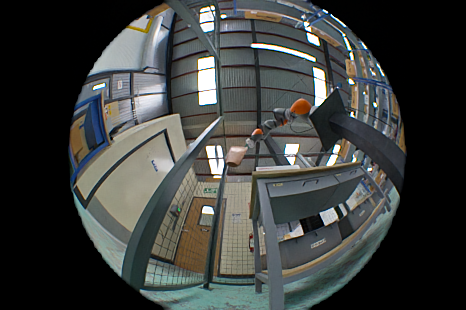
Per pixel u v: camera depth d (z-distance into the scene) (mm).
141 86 2425
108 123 1228
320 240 338
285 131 5682
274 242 323
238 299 169
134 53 1030
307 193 577
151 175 1412
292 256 317
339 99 366
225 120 5452
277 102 4933
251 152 6570
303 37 2461
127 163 895
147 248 142
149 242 165
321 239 340
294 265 264
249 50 3675
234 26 2639
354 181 572
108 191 478
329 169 682
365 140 191
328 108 411
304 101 677
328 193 606
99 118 333
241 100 4981
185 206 2388
